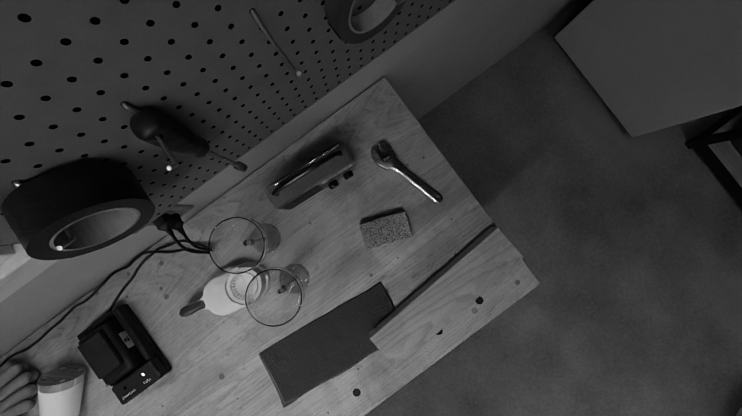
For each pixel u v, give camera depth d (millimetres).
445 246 702
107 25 217
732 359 1564
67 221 288
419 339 655
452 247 702
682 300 1577
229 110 403
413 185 707
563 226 1595
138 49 247
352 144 712
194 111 359
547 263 1589
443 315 657
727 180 1540
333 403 691
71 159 302
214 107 377
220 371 696
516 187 1604
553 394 1565
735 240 1585
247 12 285
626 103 1473
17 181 282
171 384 696
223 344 698
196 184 531
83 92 249
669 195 1596
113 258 638
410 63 770
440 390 1570
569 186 1602
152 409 694
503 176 1607
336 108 712
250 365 696
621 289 1581
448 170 708
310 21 352
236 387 694
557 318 1578
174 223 619
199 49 286
